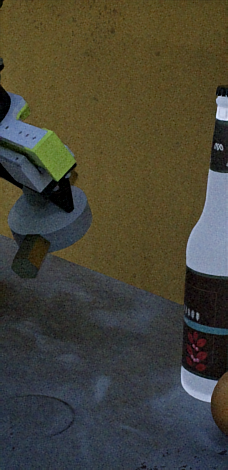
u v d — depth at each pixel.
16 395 0.645
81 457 0.563
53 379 0.672
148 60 1.230
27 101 1.463
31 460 0.559
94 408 0.628
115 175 1.330
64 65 1.372
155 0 1.198
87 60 1.328
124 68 1.270
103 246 1.384
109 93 1.305
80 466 0.553
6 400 0.637
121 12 1.252
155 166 1.260
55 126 1.419
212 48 1.137
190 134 1.196
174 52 1.190
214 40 1.132
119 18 1.258
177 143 1.218
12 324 0.777
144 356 0.716
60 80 1.386
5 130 0.641
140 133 1.271
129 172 1.305
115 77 1.288
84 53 1.330
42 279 0.895
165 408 0.630
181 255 1.254
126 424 0.606
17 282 0.884
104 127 1.328
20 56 1.454
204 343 0.624
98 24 1.294
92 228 1.397
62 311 0.810
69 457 0.563
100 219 1.377
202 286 0.614
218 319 0.615
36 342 0.740
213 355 0.624
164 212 1.264
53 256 0.969
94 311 0.811
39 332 0.761
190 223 1.228
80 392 0.652
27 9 1.415
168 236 1.268
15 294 0.851
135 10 1.231
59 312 0.807
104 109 1.320
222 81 1.135
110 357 0.713
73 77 1.361
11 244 1.010
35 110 1.451
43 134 0.610
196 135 1.188
